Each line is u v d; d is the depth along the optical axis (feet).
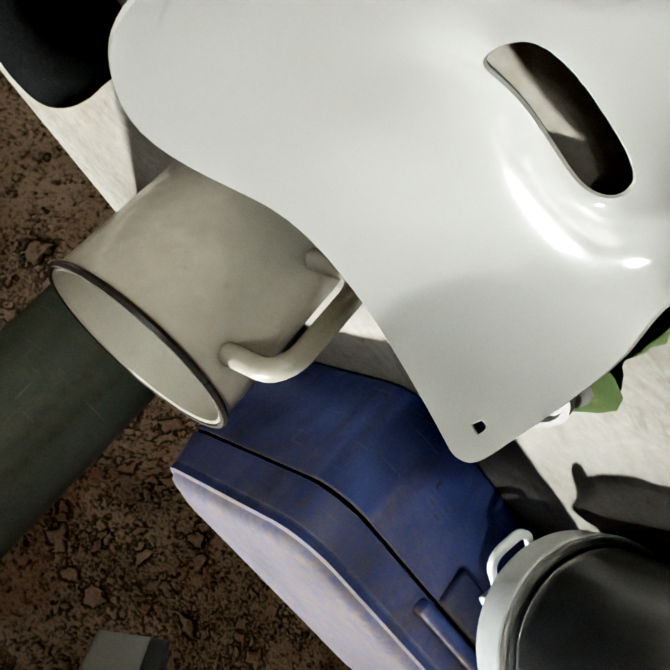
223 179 0.712
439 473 1.450
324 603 1.499
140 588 4.273
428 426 1.437
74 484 4.077
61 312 1.455
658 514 1.232
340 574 1.350
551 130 0.812
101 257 1.114
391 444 1.406
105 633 0.294
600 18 0.576
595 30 0.581
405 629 1.434
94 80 1.149
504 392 0.796
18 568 3.971
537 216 0.722
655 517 1.244
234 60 0.588
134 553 4.244
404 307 0.812
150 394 1.530
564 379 0.763
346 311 1.085
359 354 1.501
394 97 0.667
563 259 0.730
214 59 0.582
